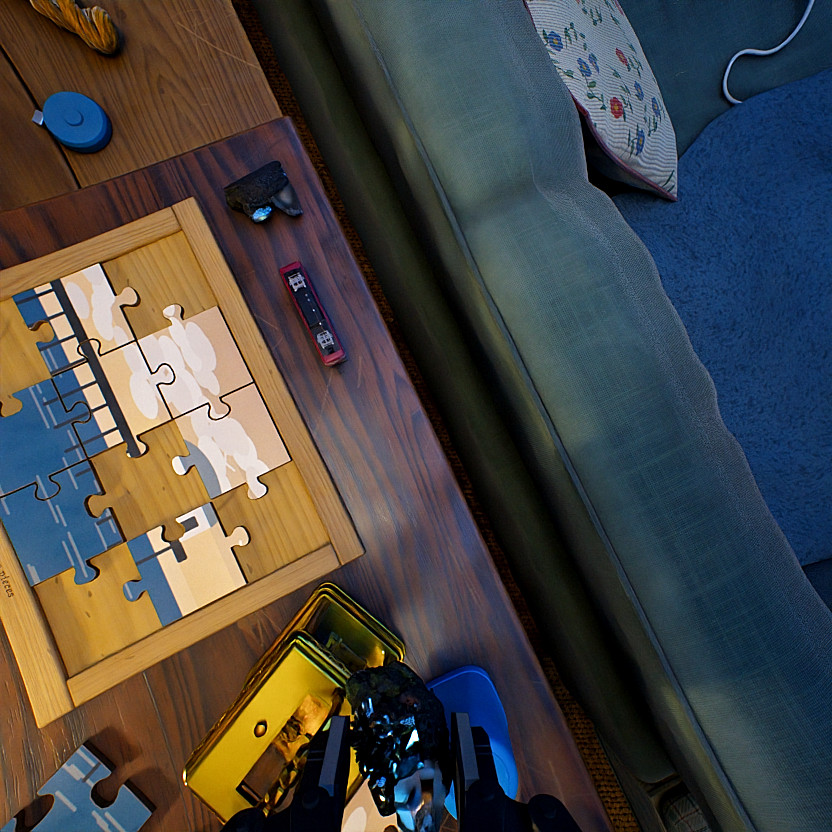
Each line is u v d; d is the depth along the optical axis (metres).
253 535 0.445
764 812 0.444
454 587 0.453
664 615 0.455
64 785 0.418
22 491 0.435
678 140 0.952
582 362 0.465
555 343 0.467
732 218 0.932
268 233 0.480
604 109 0.660
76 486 0.437
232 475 0.444
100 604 0.434
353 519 0.455
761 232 0.928
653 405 0.465
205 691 0.434
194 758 0.302
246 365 0.457
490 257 0.487
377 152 0.854
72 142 0.548
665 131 0.830
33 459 0.438
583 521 0.486
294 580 0.437
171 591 0.432
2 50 0.573
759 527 0.484
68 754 0.425
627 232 0.519
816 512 0.885
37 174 0.557
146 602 0.435
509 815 0.180
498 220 0.489
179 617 0.430
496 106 0.486
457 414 0.895
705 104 0.961
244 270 0.475
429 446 0.465
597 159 0.768
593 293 0.472
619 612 0.488
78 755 0.420
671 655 0.457
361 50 0.530
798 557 0.874
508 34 0.516
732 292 0.909
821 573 0.850
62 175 0.558
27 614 0.425
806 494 0.886
